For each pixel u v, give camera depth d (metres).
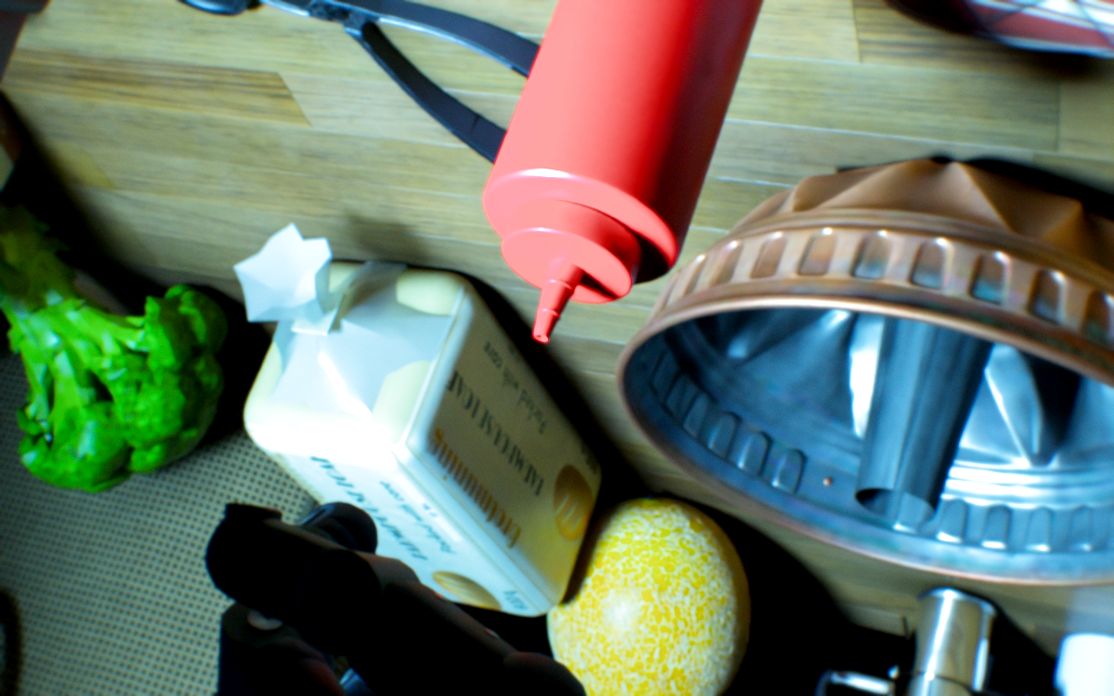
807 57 0.586
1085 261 0.553
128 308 1.051
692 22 0.427
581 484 0.962
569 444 0.941
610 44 0.421
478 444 0.844
